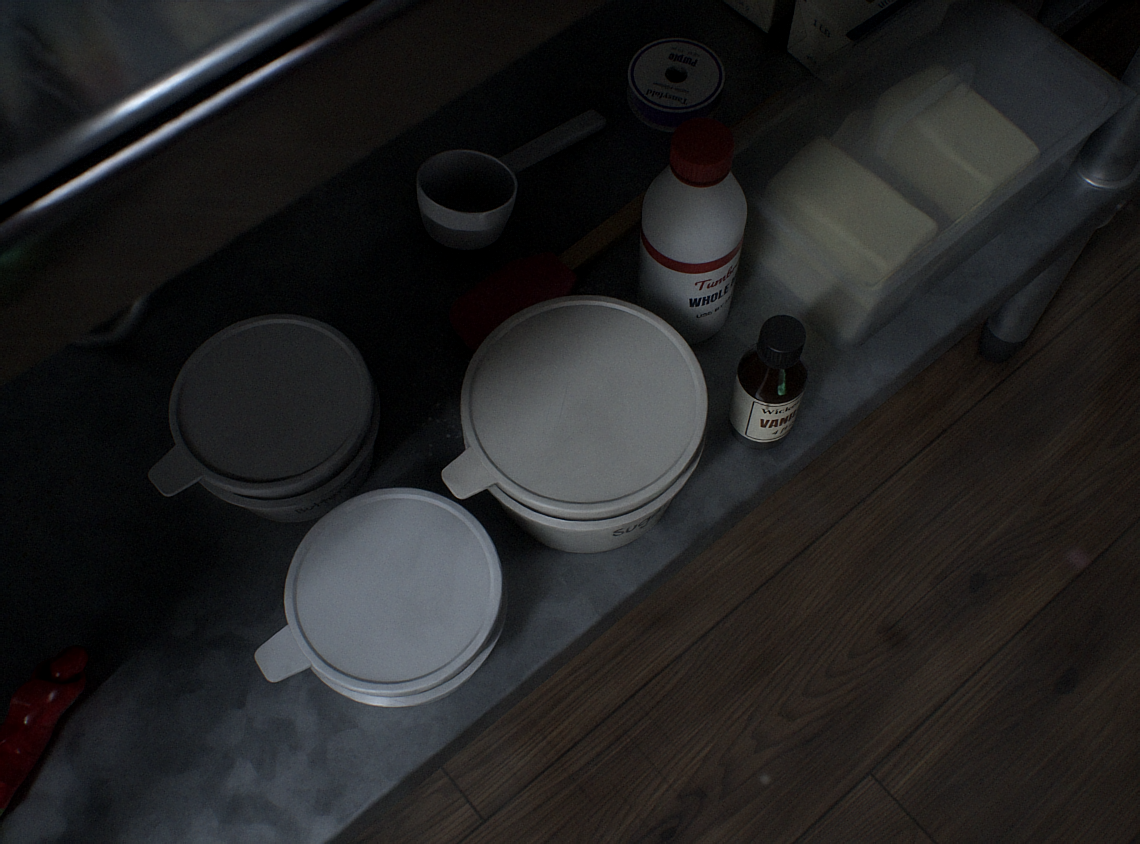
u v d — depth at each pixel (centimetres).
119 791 75.9
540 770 105.5
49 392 88.4
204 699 78.4
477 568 73.3
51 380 88.8
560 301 79.1
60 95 20.0
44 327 21.4
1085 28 142.7
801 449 85.9
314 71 21.4
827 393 87.9
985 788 104.6
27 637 80.3
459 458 74.2
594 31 103.4
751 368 78.4
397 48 22.4
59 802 75.6
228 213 22.5
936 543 114.5
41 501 84.6
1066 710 107.5
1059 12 117.9
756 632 110.8
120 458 86.0
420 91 23.7
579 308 79.1
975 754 105.8
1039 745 106.1
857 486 117.1
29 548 83.1
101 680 79.0
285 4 20.9
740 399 81.0
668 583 113.0
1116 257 128.5
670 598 112.3
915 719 107.2
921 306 91.0
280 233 94.4
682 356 77.4
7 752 74.1
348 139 23.3
